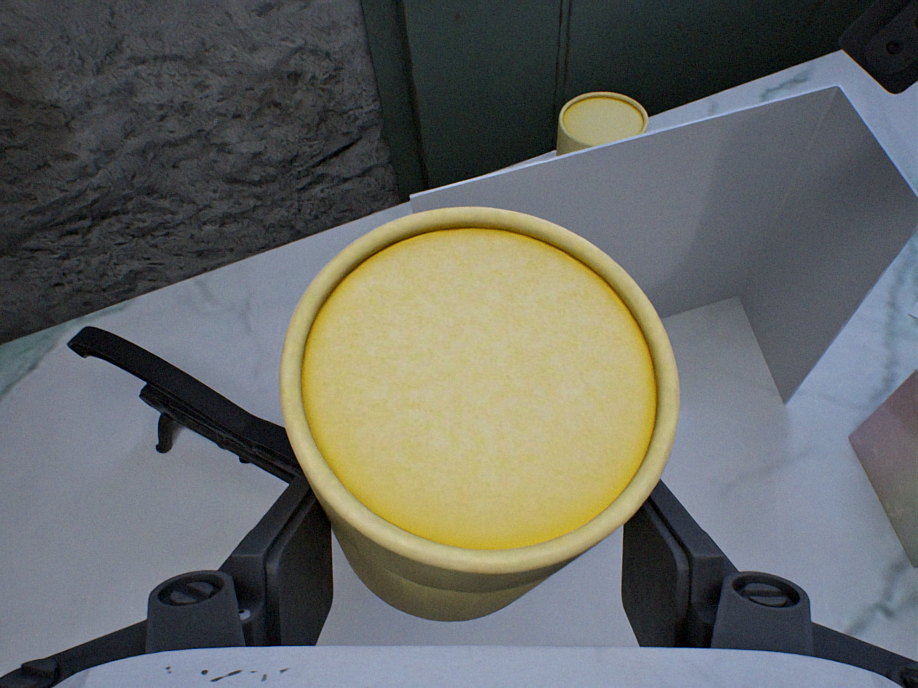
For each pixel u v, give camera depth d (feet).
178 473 1.679
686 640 0.345
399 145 2.551
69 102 1.923
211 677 0.215
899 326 1.808
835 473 1.575
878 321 1.822
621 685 0.207
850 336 1.799
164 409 1.613
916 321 1.814
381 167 2.654
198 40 1.985
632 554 0.437
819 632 0.310
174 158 2.269
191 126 2.188
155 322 1.976
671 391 0.410
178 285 2.058
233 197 2.469
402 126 2.488
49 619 1.486
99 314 2.008
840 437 1.628
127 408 1.803
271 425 1.336
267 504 1.616
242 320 1.960
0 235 2.157
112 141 2.079
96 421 1.785
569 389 0.419
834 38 3.052
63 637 1.462
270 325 1.943
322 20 2.088
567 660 0.224
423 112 2.392
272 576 0.342
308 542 0.404
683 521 0.376
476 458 0.391
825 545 1.479
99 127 2.021
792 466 1.592
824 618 1.391
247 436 1.338
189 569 1.534
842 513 1.518
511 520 0.375
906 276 1.907
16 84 1.828
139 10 1.855
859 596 1.413
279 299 2.000
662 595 0.367
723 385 1.734
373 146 2.565
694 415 1.688
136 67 1.976
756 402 1.699
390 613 1.450
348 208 2.748
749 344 1.803
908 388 1.380
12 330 2.487
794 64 3.072
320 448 0.385
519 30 2.301
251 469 1.674
